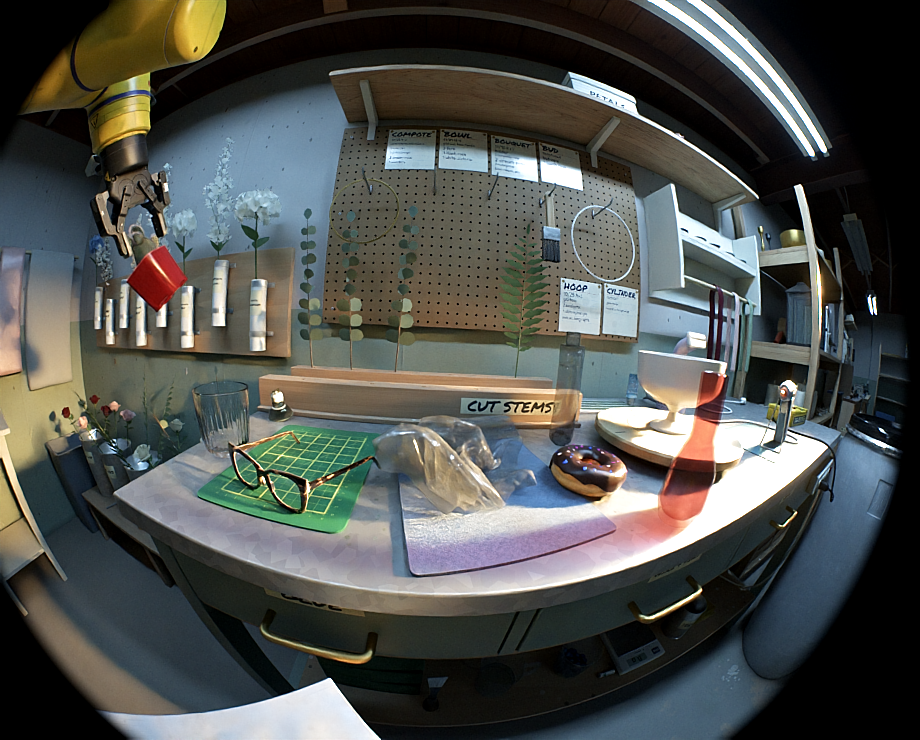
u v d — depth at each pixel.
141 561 0.592
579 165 0.644
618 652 0.363
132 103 0.099
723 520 0.158
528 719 0.314
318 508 0.232
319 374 0.639
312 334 0.639
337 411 0.501
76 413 0.692
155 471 0.215
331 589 0.149
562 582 0.151
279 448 0.345
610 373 0.752
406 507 0.249
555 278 0.694
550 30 0.442
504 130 0.655
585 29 0.407
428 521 0.229
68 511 0.472
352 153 0.646
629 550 0.168
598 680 0.310
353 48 0.712
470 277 0.695
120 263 0.690
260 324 0.675
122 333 0.711
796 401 0.426
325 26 0.553
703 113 0.594
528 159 0.645
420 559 0.180
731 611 0.290
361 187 0.661
